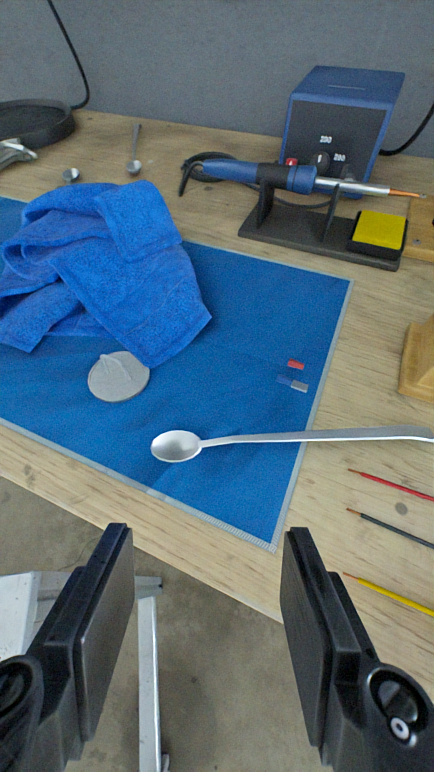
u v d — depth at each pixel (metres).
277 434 0.195
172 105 0.528
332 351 0.247
